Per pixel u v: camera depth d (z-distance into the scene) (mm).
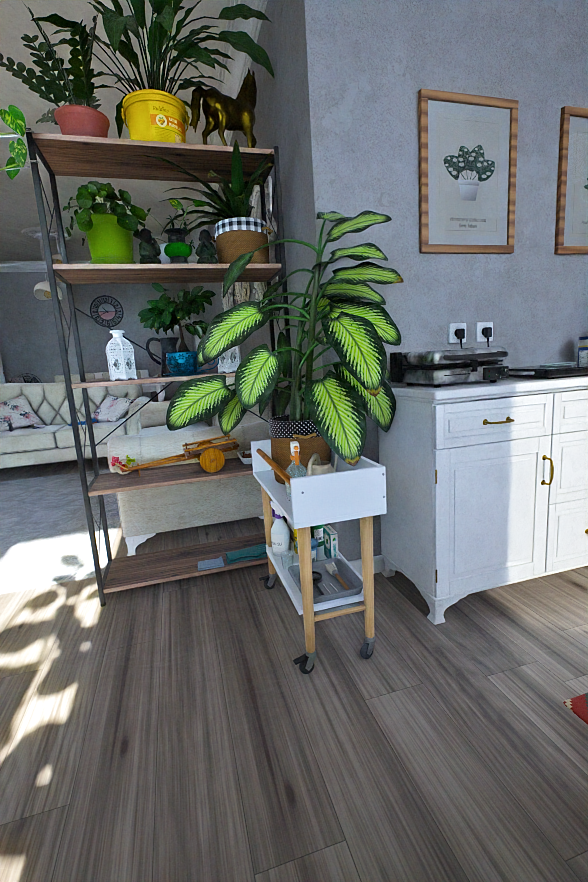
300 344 1577
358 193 1662
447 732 1110
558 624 1509
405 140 1680
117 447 2058
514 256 1899
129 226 1608
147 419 4070
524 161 1839
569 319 2036
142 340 7192
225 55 1812
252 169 1837
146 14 2103
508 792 951
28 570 2165
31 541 2542
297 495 1197
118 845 894
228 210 1821
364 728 1138
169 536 2512
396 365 1685
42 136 1495
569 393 1554
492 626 1520
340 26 1548
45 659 1494
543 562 1650
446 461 1454
